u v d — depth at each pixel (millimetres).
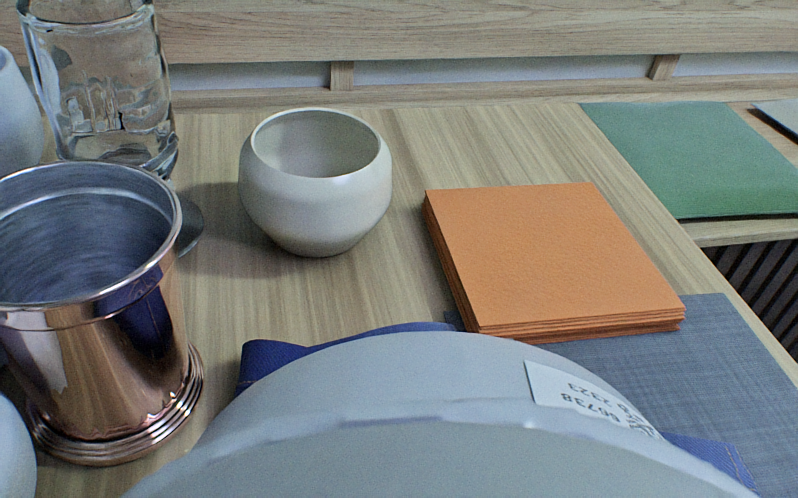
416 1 982
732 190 921
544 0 1027
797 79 1281
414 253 384
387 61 1093
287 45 986
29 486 223
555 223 391
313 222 334
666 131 1034
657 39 1125
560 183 454
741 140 1031
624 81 1204
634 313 338
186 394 283
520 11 1031
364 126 376
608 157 485
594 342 340
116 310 212
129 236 275
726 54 1239
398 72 1112
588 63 1184
